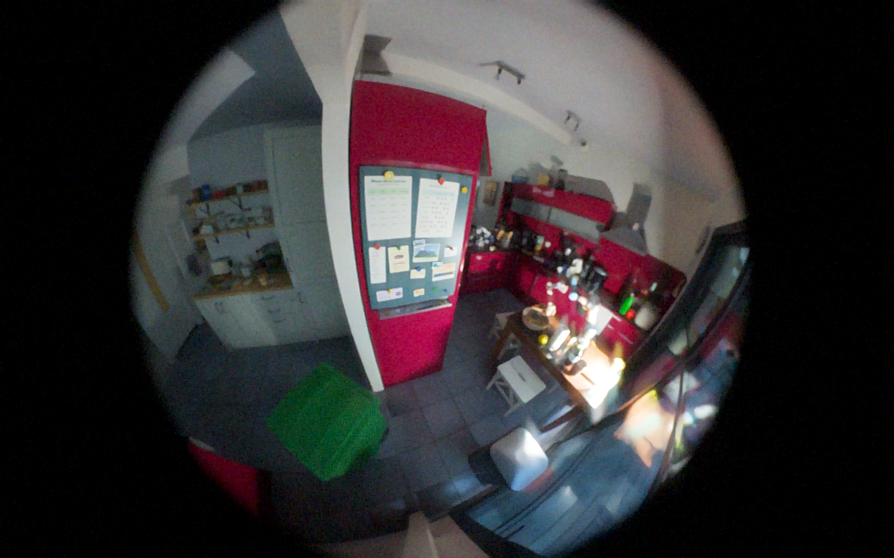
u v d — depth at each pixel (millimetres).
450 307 1283
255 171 1162
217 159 870
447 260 1042
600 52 306
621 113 697
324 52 178
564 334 1125
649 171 1210
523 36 442
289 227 1166
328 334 1887
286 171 969
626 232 1483
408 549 187
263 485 404
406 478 831
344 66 244
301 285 1432
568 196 2099
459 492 759
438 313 1262
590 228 2131
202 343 1174
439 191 812
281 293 1372
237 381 1062
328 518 428
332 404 698
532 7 230
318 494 564
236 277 1295
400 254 895
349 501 591
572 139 2042
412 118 603
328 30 123
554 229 2737
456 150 749
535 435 1143
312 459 449
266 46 214
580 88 710
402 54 894
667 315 916
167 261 851
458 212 913
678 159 626
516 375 1327
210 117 461
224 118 581
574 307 2041
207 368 976
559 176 2444
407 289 1025
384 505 623
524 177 2848
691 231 897
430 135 670
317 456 464
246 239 1400
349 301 890
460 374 1751
